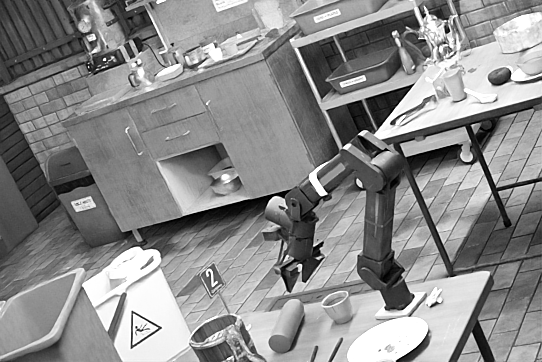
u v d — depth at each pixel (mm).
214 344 2417
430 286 2475
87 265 6541
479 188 4967
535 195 4616
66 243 7217
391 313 2411
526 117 5571
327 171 2327
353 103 6082
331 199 5722
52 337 2894
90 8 6082
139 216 6246
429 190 5220
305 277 2597
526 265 4060
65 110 6968
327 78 5539
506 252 4235
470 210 4777
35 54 6983
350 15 5248
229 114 5665
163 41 6321
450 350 2167
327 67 5954
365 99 5858
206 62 5729
